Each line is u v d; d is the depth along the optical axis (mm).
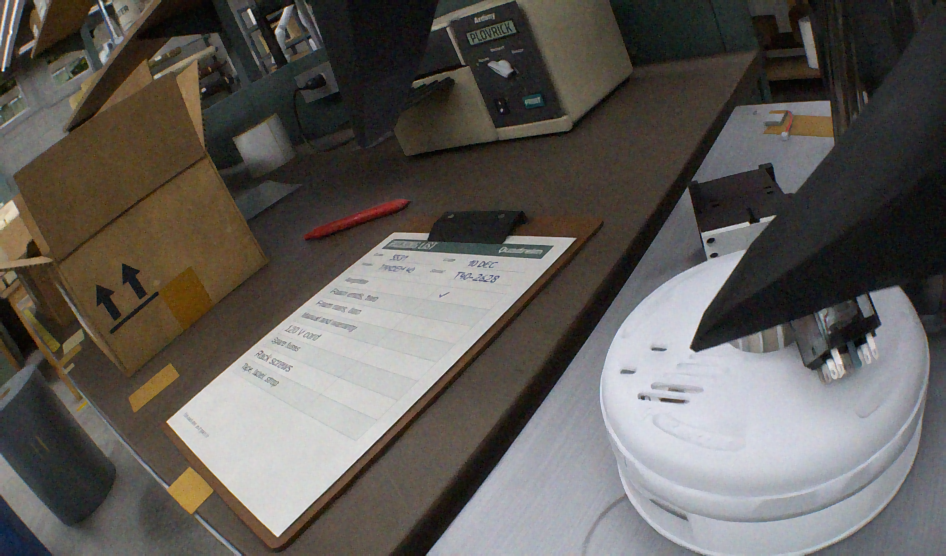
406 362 369
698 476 170
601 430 267
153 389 503
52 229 471
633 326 238
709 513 172
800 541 165
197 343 553
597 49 675
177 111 554
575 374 308
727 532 174
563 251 410
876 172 61
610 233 416
